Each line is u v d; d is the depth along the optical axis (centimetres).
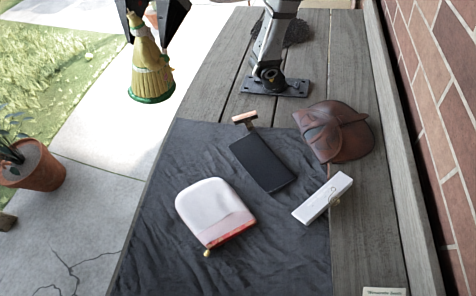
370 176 50.0
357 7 185.3
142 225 28.5
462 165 28.9
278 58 63.7
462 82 32.8
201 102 62.6
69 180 69.7
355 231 37.5
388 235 37.0
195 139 51.7
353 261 31.3
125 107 125.1
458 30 35.3
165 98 31.9
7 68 112.1
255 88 69.5
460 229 24.7
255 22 100.6
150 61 29.3
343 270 29.3
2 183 42.2
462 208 26.0
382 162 53.7
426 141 42.4
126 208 70.4
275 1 57.2
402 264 30.9
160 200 35.0
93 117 110.1
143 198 34.1
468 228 23.2
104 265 43.0
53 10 196.8
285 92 69.8
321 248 33.3
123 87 138.7
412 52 55.5
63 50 151.7
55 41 155.5
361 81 78.2
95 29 185.7
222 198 38.8
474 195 24.4
